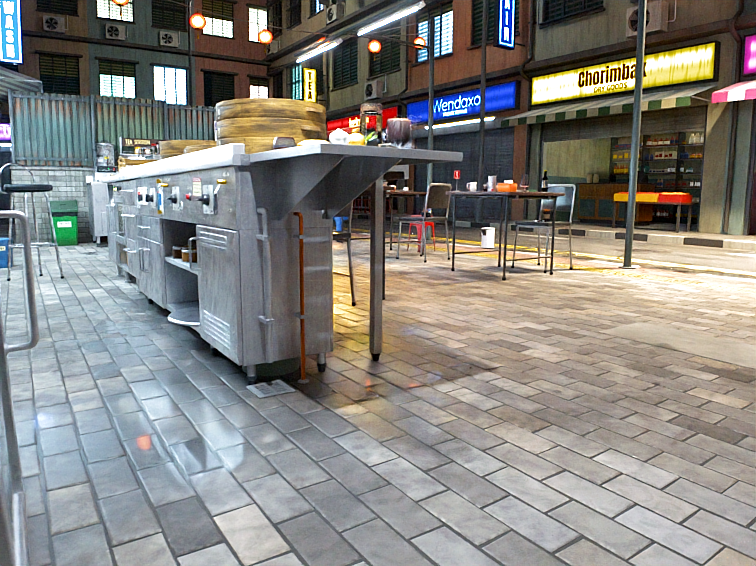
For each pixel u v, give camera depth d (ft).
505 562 3.441
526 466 4.704
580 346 8.554
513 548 3.580
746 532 3.688
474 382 6.842
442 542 3.650
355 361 7.688
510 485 4.392
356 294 12.861
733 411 5.880
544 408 6.032
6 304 11.303
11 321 9.759
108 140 26.173
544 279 15.458
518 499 4.193
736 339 8.951
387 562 3.439
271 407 5.988
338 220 26.843
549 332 9.435
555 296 12.830
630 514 3.959
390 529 3.796
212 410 5.875
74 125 25.236
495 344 8.640
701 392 6.479
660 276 16.201
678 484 4.371
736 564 3.351
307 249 6.787
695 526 3.784
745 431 5.351
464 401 6.230
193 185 7.554
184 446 5.009
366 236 30.833
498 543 3.636
